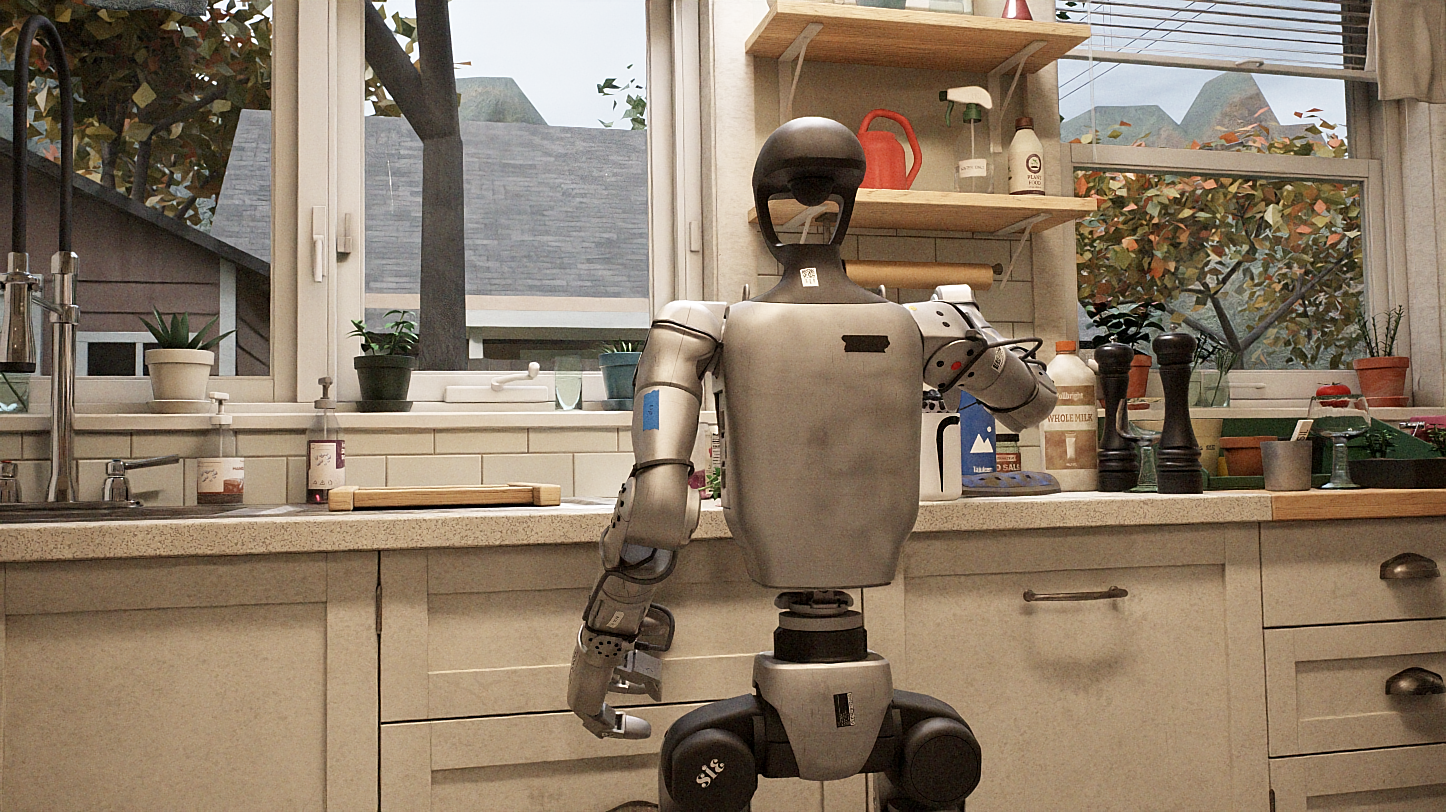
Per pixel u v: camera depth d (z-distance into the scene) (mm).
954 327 1248
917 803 1271
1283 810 1685
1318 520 1729
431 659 1422
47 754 1316
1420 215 2591
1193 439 1751
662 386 1158
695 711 1227
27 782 1310
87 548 1305
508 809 1433
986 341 1235
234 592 1366
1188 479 1737
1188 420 1758
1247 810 1671
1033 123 2208
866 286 2114
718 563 1507
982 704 1591
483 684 1427
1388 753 1733
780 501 1173
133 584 1341
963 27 2067
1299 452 1787
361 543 1375
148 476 1900
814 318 1188
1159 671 1659
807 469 1177
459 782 1421
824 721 1172
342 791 1381
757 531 1173
